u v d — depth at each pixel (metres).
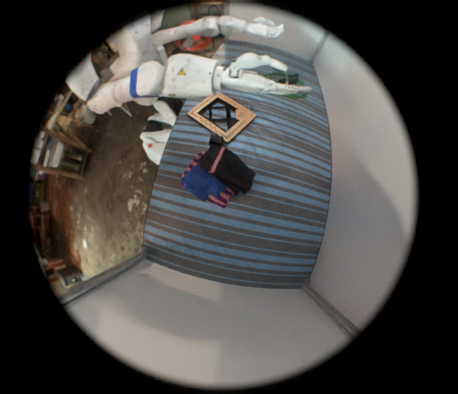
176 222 0.521
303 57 0.609
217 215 0.522
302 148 0.544
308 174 0.534
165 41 0.304
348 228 0.363
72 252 1.240
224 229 0.518
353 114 0.344
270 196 0.527
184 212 0.524
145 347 0.113
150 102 0.477
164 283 0.385
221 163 0.458
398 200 0.150
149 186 1.321
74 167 1.174
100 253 1.253
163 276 0.427
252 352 0.155
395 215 0.156
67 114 1.527
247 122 0.530
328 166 0.537
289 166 0.537
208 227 0.519
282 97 0.570
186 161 0.541
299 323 0.247
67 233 1.269
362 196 0.319
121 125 1.397
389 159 0.187
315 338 0.161
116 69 1.049
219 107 0.555
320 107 0.568
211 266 0.505
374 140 0.249
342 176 0.450
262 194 0.528
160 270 0.461
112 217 1.295
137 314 0.199
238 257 0.508
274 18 0.306
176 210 0.525
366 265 0.219
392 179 0.178
